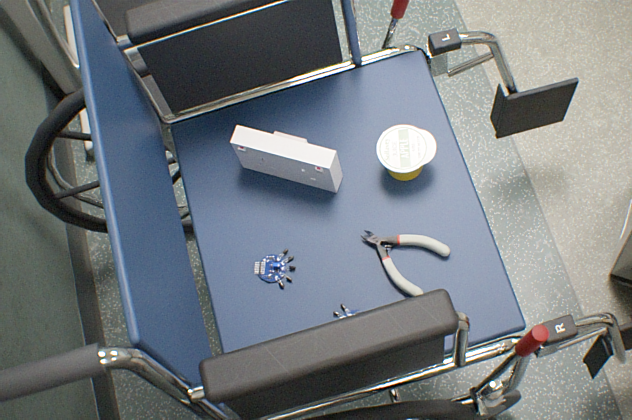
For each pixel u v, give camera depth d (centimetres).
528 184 180.2
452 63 193.1
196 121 135.6
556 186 179.3
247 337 121.5
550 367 165.5
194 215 129.5
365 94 133.8
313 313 121.7
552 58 190.6
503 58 145.5
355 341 94.0
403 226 125.0
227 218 128.7
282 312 122.3
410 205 126.1
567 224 175.9
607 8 193.9
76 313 168.7
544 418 162.0
